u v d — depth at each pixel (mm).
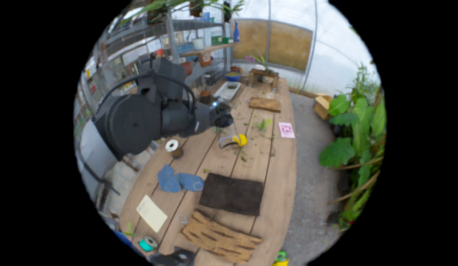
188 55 435
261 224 261
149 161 432
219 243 205
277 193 336
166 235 208
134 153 74
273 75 799
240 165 430
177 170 412
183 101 189
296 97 2413
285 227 236
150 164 421
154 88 106
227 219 283
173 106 146
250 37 2007
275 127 571
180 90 148
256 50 2200
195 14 368
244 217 286
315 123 1750
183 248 181
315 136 1532
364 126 562
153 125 99
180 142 517
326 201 777
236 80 980
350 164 922
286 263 270
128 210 231
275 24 1564
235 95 812
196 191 352
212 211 303
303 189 986
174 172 405
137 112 76
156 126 104
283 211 283
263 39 1942
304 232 586
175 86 137
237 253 175
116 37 128
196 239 210
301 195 937
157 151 475
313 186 980
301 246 447
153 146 504
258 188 342
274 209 294
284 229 231
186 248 184
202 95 686
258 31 1835
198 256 164
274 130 556
